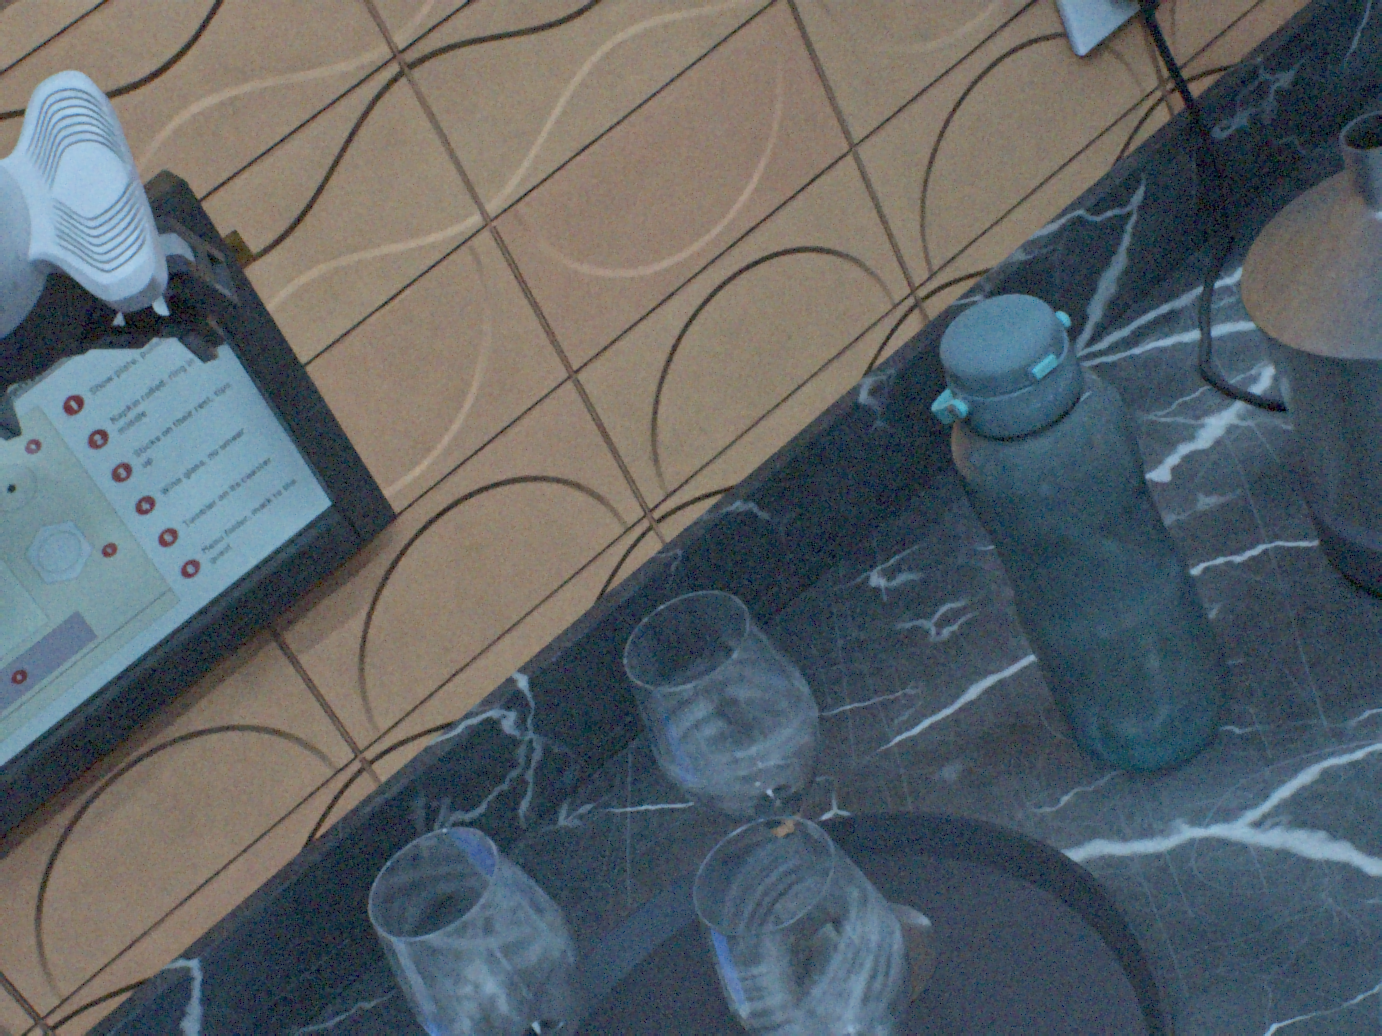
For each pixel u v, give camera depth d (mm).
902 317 1440
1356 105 1572
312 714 1300
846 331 1420
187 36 1142
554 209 1283
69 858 1247
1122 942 1162
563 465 1339
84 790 1239
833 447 1421
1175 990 1148
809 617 1427
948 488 1463
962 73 1406
